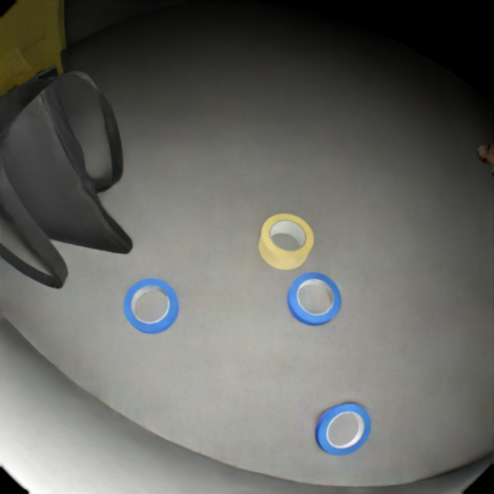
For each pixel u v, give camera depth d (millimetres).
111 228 523
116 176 590
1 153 246
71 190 400
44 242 345
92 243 538
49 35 861
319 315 542
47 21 752
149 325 504
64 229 451
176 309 528
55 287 495
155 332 508
